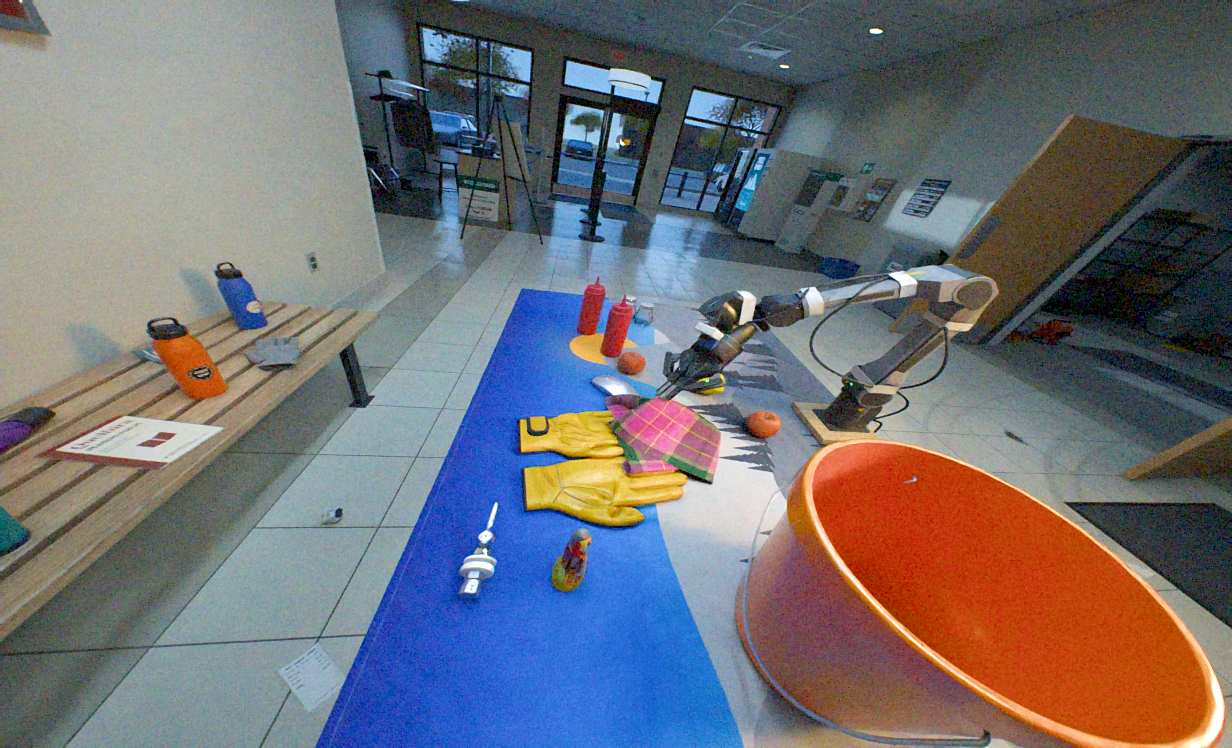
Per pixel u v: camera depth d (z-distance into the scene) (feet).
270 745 2.349
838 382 8.115
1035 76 11.651
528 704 1.142
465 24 21.465
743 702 1.234
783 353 3.779
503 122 11.707
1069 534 1.114
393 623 1.265
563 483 1.820
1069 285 19.900
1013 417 8.029
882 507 1.475
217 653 2.682
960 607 1.307
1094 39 10.390
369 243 7.566
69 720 2.305
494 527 1.628
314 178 5.720
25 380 2.897
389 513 3.818
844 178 18.531
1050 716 0.896
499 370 2.685
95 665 2.529
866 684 0.913
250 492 3.771
